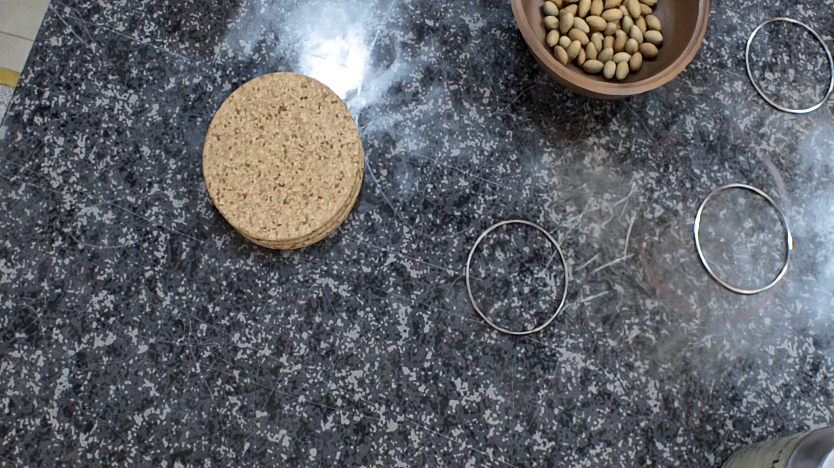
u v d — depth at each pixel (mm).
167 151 503
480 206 498
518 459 457
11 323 471
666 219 499
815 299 487
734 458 437
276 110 493
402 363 471
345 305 479
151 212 492
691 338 479
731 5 543
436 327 477
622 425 464
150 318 474
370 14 534
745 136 516
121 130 506
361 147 501
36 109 509
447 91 519
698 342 478
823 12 544
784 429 465
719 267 492
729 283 489
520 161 507
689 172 508
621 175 507
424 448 458
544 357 474
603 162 509
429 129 512
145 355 468
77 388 461
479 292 483
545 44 512
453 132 512
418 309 480
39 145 502
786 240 498
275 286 481
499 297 483
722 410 467
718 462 459
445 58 526
